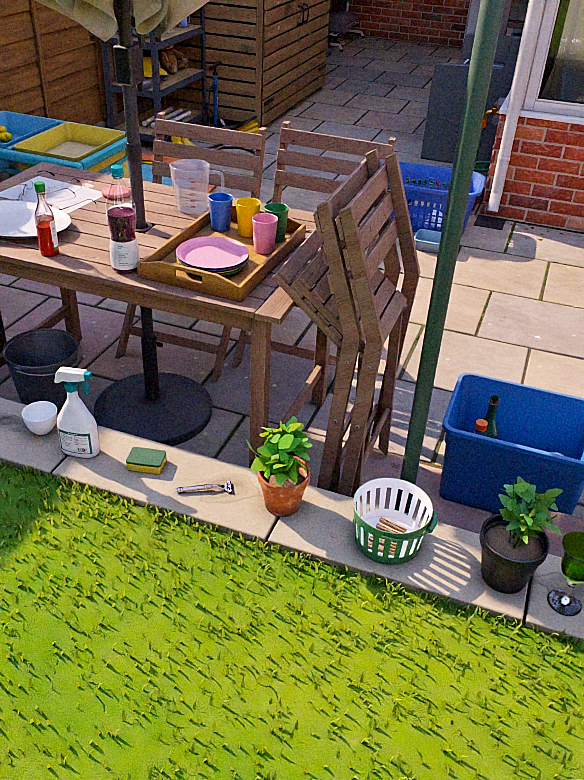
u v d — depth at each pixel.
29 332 2.739
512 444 2.219
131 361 3.035
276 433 1.831
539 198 4.281
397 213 2.163
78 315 3.081
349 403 2.863
